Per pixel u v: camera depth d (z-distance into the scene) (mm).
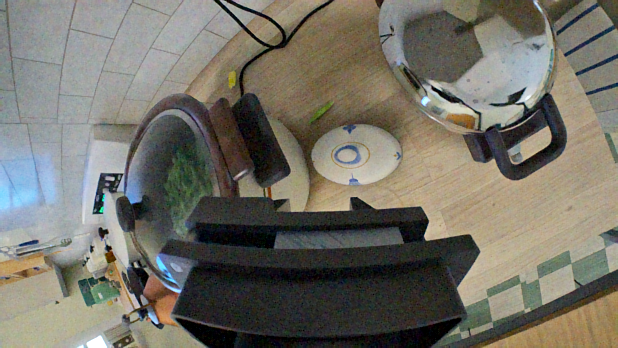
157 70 359
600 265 514
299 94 338
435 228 263
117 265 1115
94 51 220
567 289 610
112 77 293
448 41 147
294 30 323
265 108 370
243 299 50
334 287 53
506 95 130
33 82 177
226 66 405
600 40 151
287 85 346
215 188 181
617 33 127
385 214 71
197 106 184
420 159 267
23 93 175
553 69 105
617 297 144
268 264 56
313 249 60
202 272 58
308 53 323
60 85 219
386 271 55
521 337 237
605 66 160
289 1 326
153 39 283
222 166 172
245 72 384
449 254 51
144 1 206
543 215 180
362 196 310
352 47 290
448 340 989
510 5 108
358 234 67
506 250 210
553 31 97
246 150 167
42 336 935
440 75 159
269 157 192
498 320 827
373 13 266
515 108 130
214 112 173
